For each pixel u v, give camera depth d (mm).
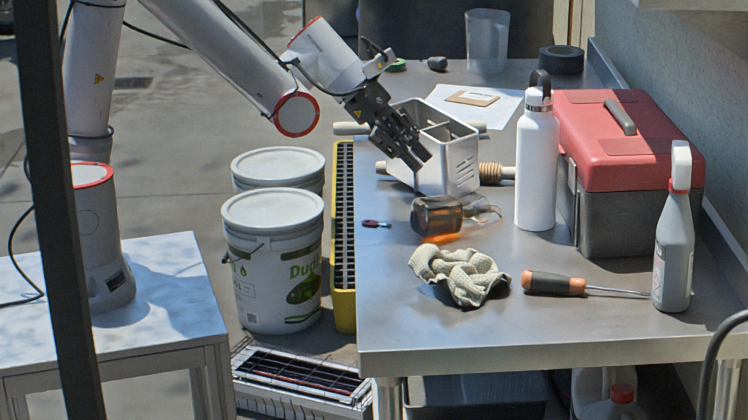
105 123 1908
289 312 3495
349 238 3808
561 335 1838
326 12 6367
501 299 1926
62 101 1202
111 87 1894
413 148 2140
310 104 1937
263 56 1885
